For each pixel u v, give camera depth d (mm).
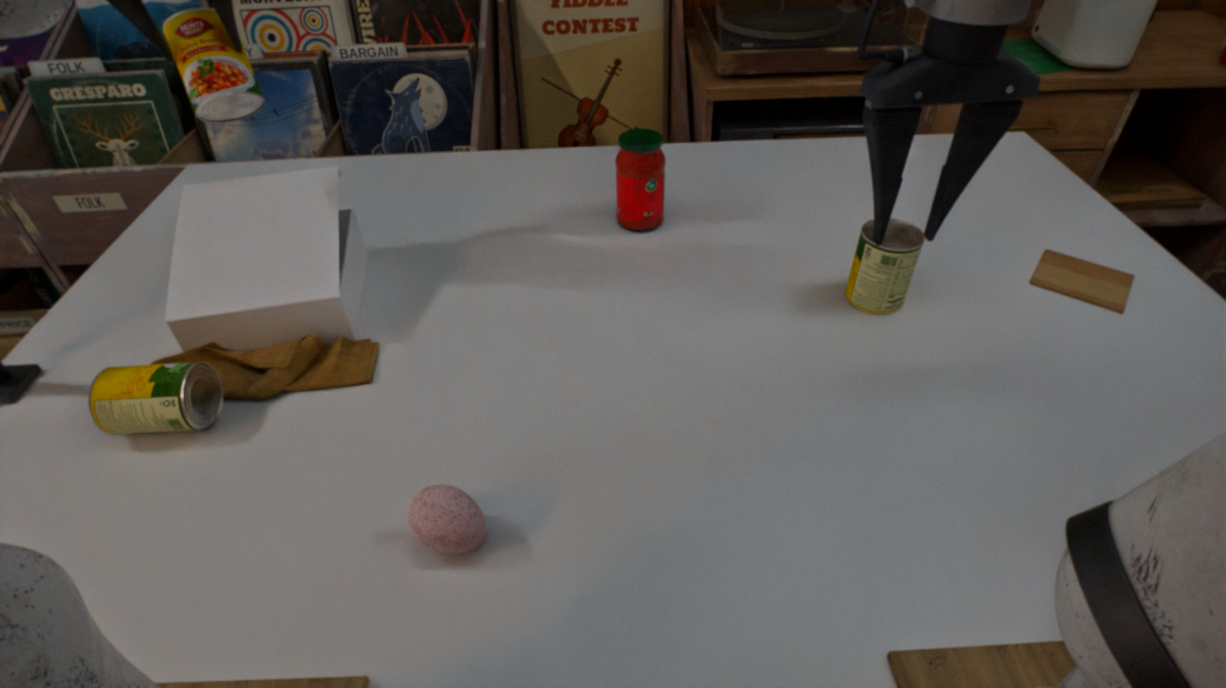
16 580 276
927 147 1242
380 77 1496
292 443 732
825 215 1065
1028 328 845
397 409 767
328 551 629
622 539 631
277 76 1511
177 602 592
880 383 778
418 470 699
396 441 730
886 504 652
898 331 847
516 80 1858
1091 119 1547
